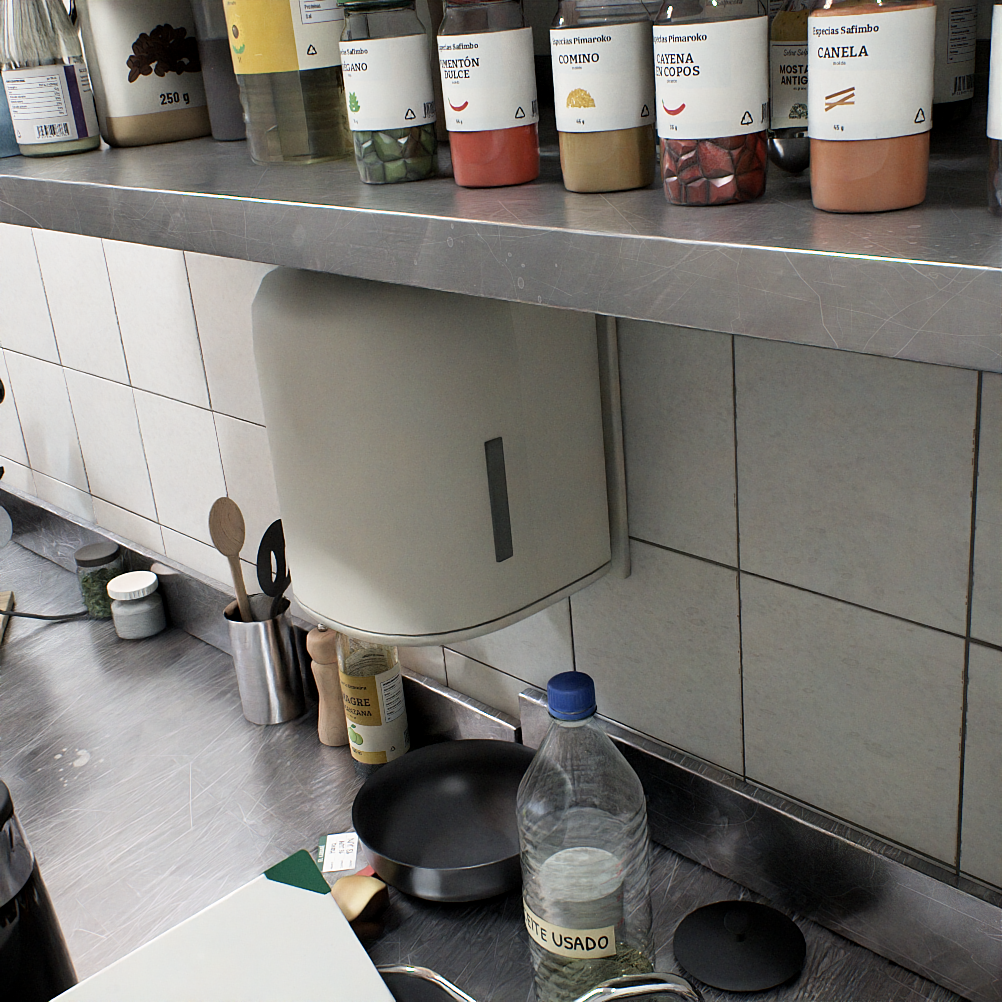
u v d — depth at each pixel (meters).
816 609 1.038
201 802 1.458
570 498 1.081
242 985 1.050
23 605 1.989
